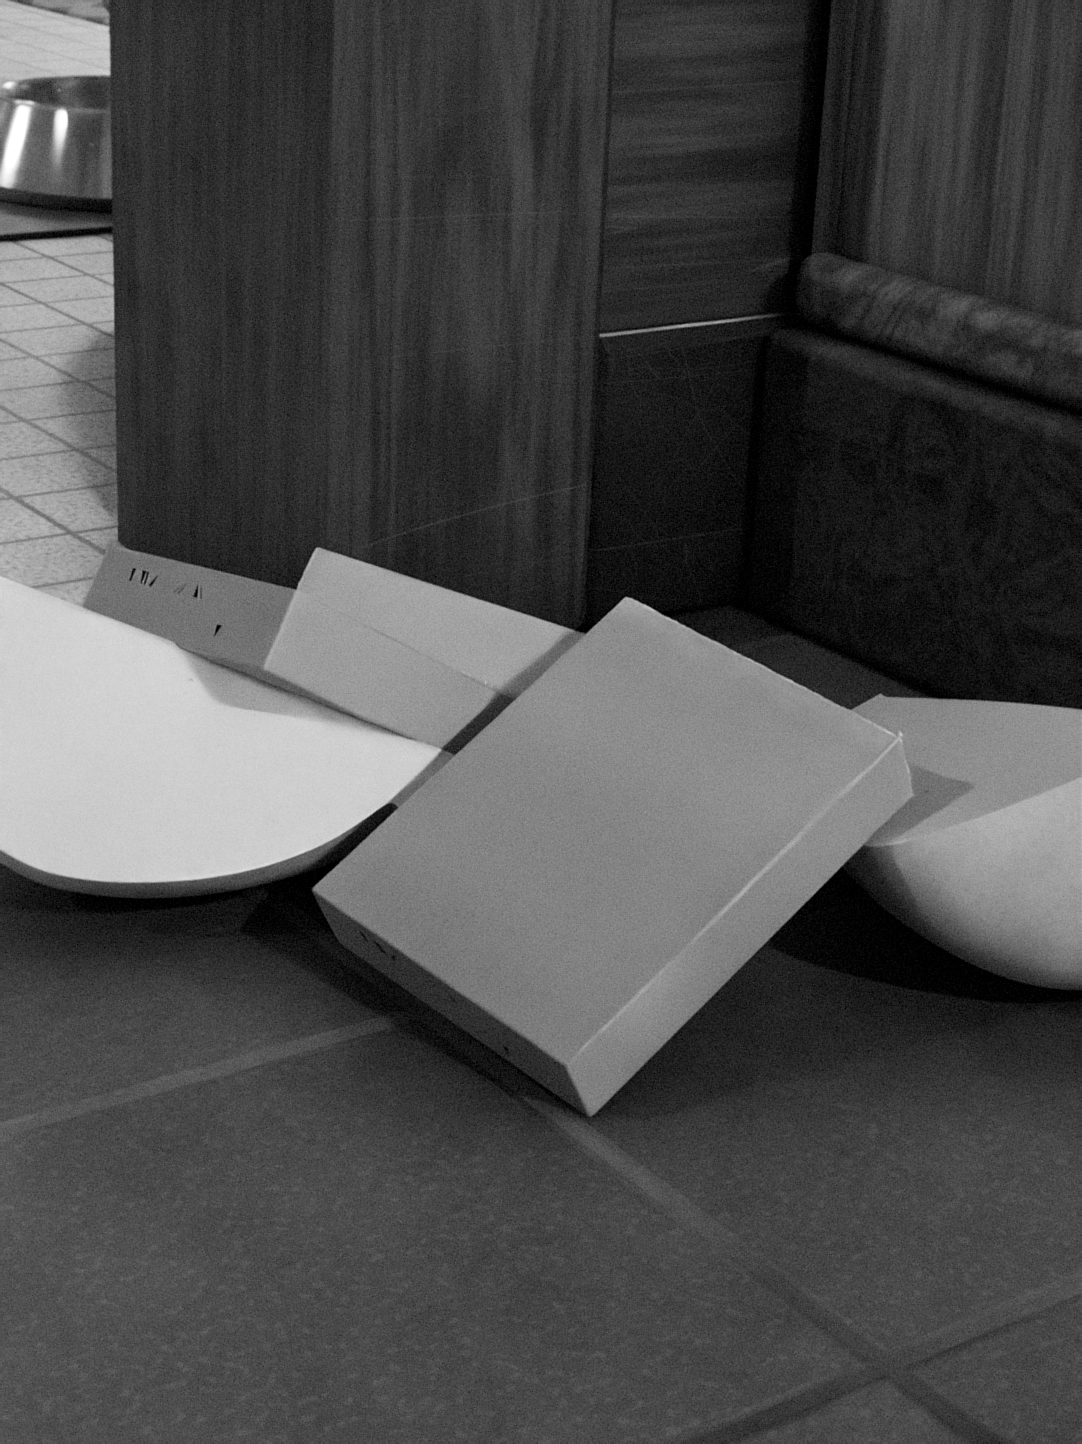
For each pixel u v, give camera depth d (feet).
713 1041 2.023
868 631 2.808
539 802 2.040
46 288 4.378
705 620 2.948
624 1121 1.903
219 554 2.834
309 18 2.484
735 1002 2.085
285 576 2.720
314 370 2.595
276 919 2.188
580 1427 1.565
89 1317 1.647
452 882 2.009
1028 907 1.970
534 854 2.005
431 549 2.681
